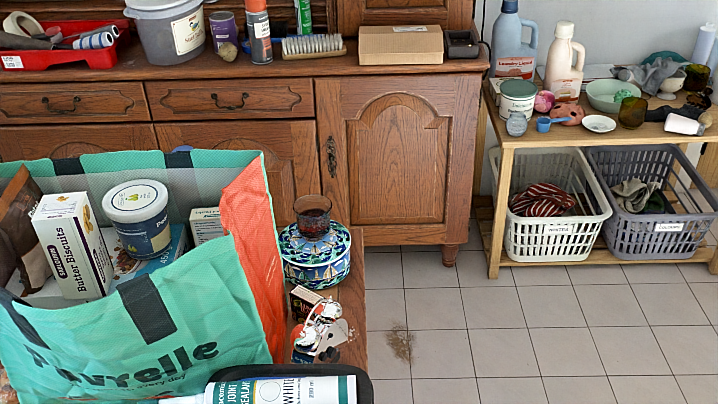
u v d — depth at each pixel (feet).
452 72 6.512
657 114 7.065
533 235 7.695
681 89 7.606
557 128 6.997
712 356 7.003
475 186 9.063
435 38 6.328
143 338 2.941
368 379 3.287
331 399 3.074
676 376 6.807
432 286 7.947
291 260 4.308
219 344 3.298
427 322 7.483
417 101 6.703
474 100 6.658
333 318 3.686
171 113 6.735
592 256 8.076
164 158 3.390
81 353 2.919
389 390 6.752
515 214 8.378
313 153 7.023
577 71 7.194
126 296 2.695
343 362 3.935
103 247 3.240
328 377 3.147
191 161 3.402
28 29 6.919
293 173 7.193
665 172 9.164
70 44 6.555
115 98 6.635
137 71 6.424
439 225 7.627
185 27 6.390
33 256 3.200
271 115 6.751
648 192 8.220
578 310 7.571
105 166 3.408
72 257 3.058
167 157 3.391
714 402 6.551
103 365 3.031
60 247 3.018
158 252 3.418
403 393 6.717
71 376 3.223
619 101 7.173
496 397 6.650
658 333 7.270
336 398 3.075
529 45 7.676
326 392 3.080
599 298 7.715
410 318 7.540
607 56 8.146
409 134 6.897
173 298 2.876
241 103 6.670
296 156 7.045
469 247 8.503
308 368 3.353
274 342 3.753
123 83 6.541
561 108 7.080
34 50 6.366
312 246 4.386
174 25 6.291
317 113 6.742
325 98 6.638
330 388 3.088
